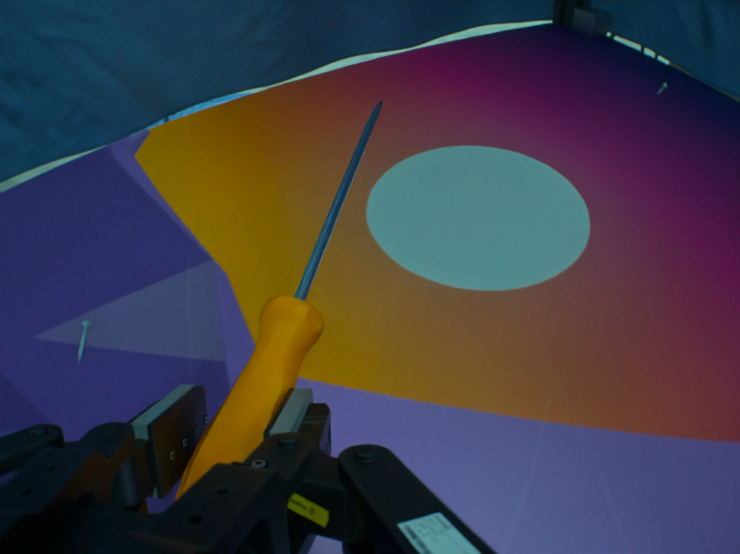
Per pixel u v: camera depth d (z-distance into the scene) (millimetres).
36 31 350
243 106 483
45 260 334
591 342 252
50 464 73
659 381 230
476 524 191
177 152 427
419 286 289
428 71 513
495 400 233
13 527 50
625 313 263
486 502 197
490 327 264
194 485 72
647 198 336
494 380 241
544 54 542
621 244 303
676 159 372
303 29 493
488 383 240
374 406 235
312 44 513
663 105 444
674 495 187
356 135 420
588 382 235
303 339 156
